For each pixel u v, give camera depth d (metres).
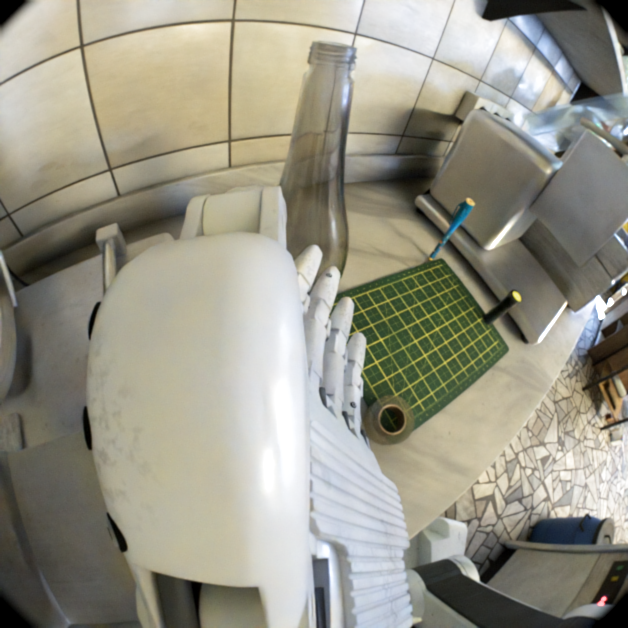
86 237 0.358
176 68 0.240
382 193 0.577
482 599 0.264
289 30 0.253
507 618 0.179
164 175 0.373
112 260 0.246
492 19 0.251
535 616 0.149
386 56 0.336
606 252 0.373
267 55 0.279
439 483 0.280
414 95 0.433
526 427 1.254
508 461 1.133
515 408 0.351
